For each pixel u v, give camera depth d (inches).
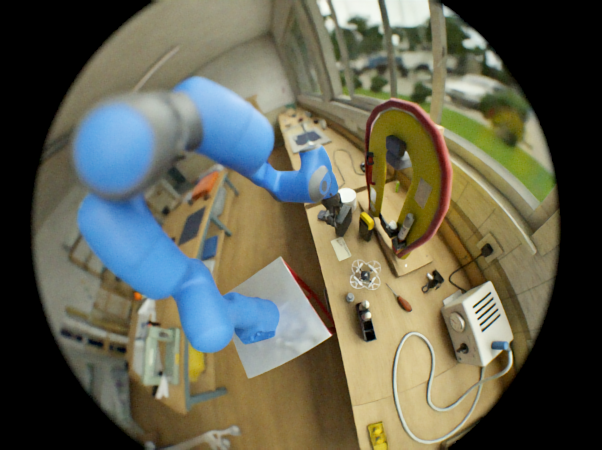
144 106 2.34
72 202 40.72
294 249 69.39
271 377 38.67
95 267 57.42
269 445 19.75
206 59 65.49
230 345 49.81
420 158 9.33
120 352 48.87
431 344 11.58
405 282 18.09
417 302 15.75
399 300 16.60
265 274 25.77
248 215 96.05
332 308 19.92
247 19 35.85
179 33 22.62
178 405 18.13
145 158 3.03
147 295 6.00
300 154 15.38
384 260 21.29
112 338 46.53
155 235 6.26
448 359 9.12
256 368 16.27
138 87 37.64
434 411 5.45
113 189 2.54
